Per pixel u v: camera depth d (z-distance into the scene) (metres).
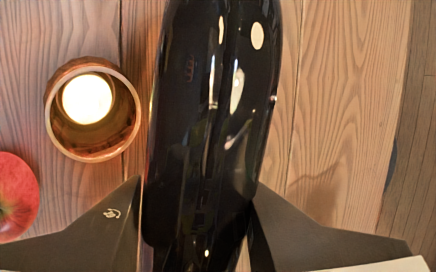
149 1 0.290
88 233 0.094
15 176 0.241
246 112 0.100
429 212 1.969
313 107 0.390
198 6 0.096
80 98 0.271
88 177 0.315
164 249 0.116
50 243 0.088
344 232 0.095
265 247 0.094
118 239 0.092
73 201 0.315
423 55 1.531
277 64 0.102
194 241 0.114
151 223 0.116
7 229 0.241
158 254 0.118
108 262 0.082
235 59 0.096
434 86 1.631
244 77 0.097
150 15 0.294
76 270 0.079
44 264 0.080
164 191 0.109
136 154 0.327
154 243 0.117
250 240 0.117
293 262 0.084
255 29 0.097
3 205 0.233
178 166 0.105
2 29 0.249
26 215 0.247
